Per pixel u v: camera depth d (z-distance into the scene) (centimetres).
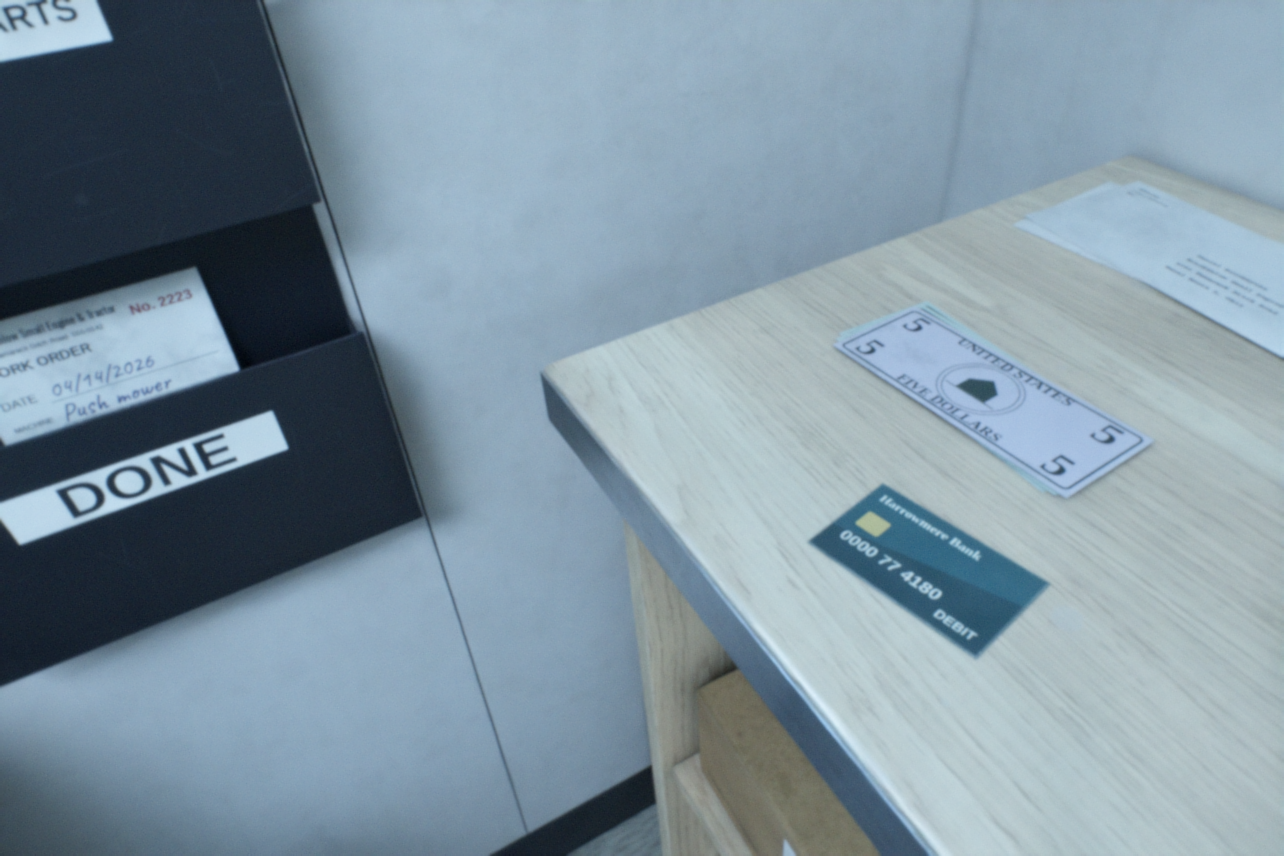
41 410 54.3
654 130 67.1
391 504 65.4
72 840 76.3
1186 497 39.7
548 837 115.4
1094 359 48.1
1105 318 51.0
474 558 82.0
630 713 109.7
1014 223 60.5
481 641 88.7
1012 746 31.0
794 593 36.9
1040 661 33.6
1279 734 30.7
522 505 81.4
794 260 81.8
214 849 85.7
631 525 45.7
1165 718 31.5
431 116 58.3
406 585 79.6
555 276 69.7
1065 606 35.5
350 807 92.5
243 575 62.3
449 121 59.0
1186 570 36.5
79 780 73.2
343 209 58.7
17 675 57.7
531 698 97.9
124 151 44.9
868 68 74.0
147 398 56.9
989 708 32.2
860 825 33.0
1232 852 27.8
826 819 59.6
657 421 46.3
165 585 59.6
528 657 93.8
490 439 75.3
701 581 39.1
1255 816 28.6
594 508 86.4
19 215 44.1
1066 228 59.0
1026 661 33.6
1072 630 34.6
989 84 77.8
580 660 98.6
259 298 58.6
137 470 54.2
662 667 67.1
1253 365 46.8
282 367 55.4
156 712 73.4
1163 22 62.6
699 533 39.9
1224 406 44.4
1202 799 29.2
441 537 78.6
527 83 60.3
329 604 76.3
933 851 28.8
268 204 49.7
